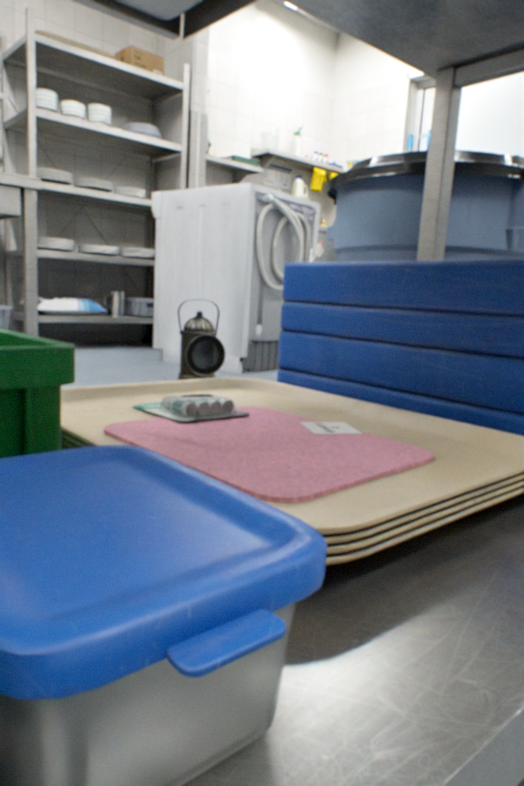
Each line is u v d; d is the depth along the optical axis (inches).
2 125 127.00
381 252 54.02
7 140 128.55
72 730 7.92
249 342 106.26
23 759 7.40
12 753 7.48
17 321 137.13
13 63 126.51
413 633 10.71
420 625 10.98
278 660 9.69
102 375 95.66
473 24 36.81
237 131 169.05
